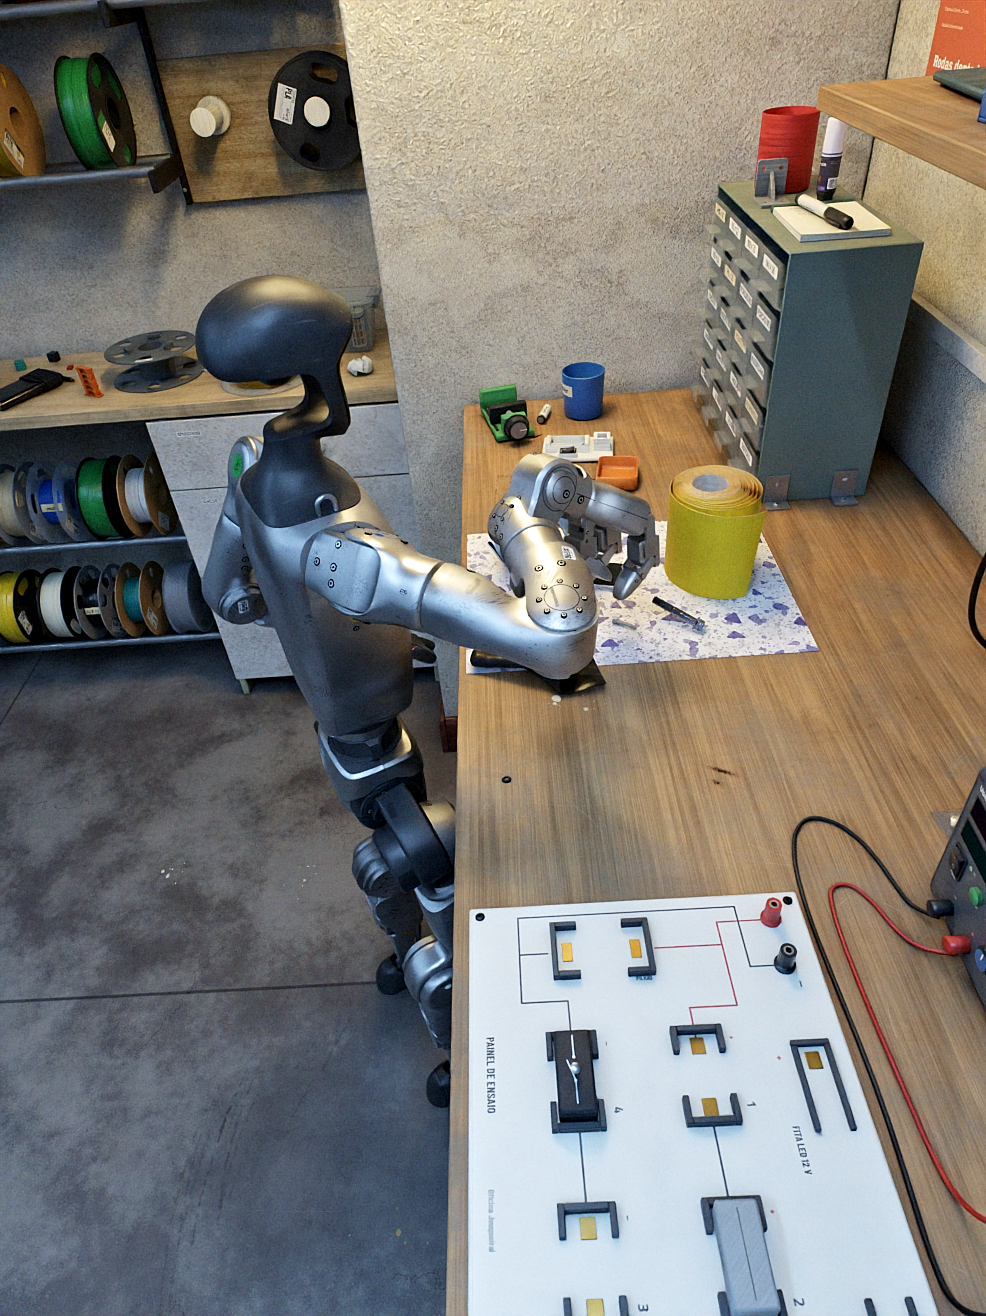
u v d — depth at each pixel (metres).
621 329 1.464
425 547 1.744
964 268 1.065
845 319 1.034
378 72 1.223
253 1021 1.614
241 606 1.058
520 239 1.369
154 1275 1.310
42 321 2.054
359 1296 1.270
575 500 0.819
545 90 1.240
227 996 1.657
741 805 0.791
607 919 0.692
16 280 1.993
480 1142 0.570
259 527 0.822
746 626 0.988
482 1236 0.529
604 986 0.648
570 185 1.320
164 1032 1.610
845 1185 0.535
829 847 0.748
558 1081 0.577
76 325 2.061
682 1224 0.526
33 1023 1.644
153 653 2.513
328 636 0.852
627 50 1.211
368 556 0.751
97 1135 1.476
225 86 1.737
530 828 0.789
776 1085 0.584
